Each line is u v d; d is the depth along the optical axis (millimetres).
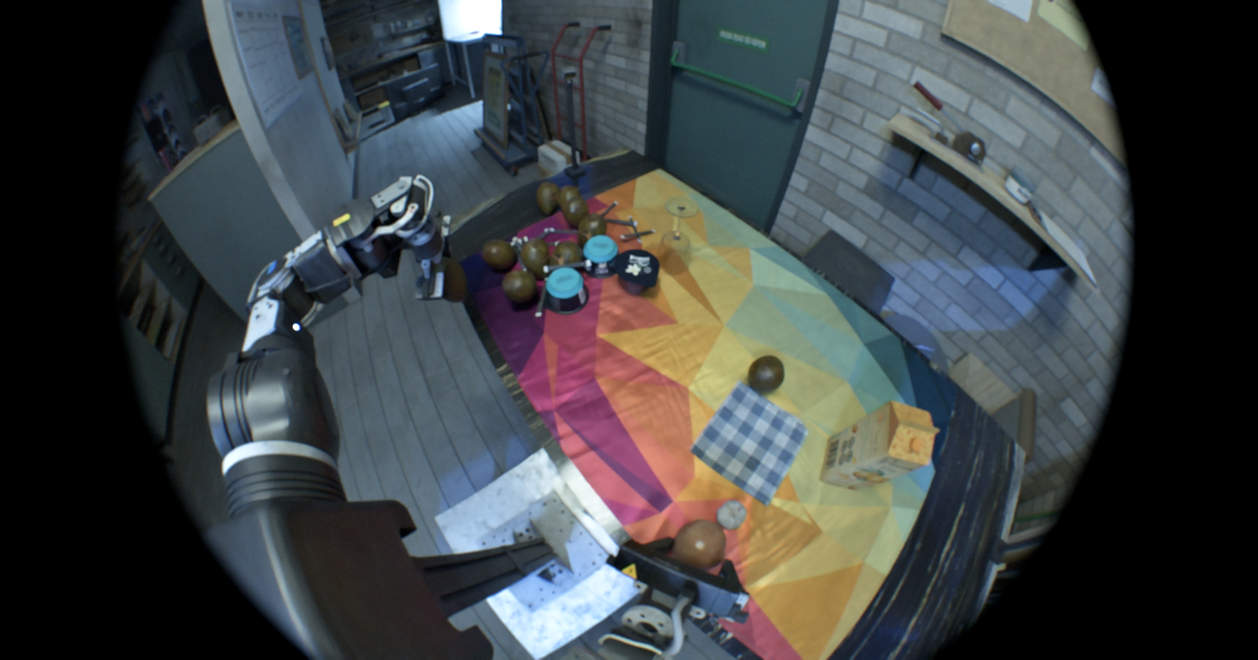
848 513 368
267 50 813
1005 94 437
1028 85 354
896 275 1011
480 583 217
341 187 1955
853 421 499
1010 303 595
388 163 2840
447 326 1517
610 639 139
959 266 764
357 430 1044
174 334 857
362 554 91
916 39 611
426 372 1319
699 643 556
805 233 1326
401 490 903
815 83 986
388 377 1269
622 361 622
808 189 1224
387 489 889
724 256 838
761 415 528
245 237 902
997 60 404
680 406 554
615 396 568
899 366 573
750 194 1670
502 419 1201
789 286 763
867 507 367
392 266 416
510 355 621
